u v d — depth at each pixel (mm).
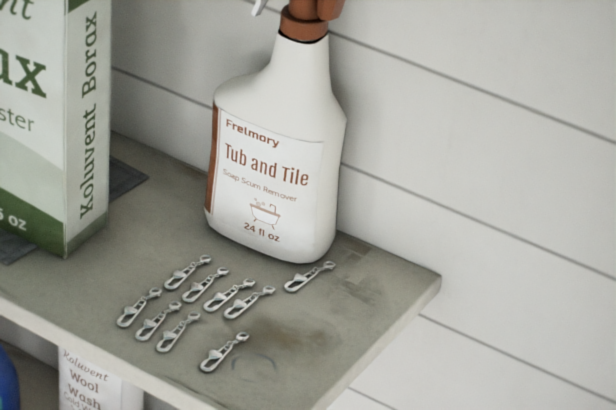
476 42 1148
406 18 1172
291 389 1149
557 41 1109
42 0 1122
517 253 1221
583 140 1137
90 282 1230
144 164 1365
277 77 1187
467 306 1275
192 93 1330
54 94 1164
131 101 1375
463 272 1260
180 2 1288
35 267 1239
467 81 1169
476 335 1285
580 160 1147
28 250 1252
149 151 1382
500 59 1143
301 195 1223
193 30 1295
